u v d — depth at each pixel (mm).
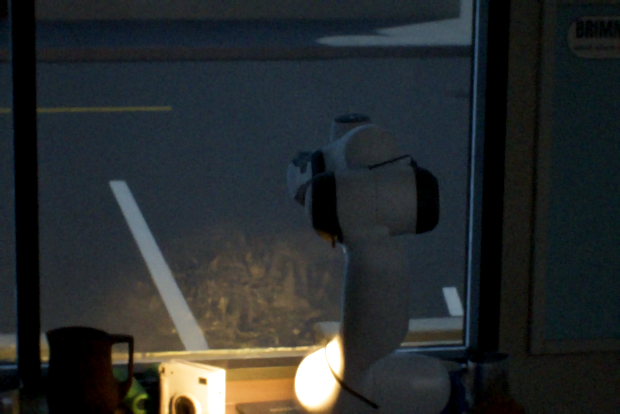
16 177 3331
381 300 2747
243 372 3493
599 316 3614
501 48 3469
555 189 3542
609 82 3520
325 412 2896
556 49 3485
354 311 2776
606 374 3654
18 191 3337
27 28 3282
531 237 3564
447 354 3607
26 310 3384
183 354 3744
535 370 3621
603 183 3559
